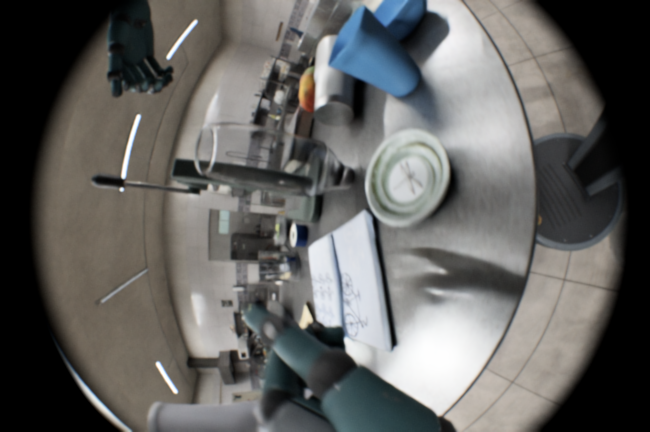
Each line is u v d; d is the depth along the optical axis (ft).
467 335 0.220
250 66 8.199
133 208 4.056
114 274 2.615
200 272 8.340
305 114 1.457
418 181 0.396
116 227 2.971
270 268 1.272
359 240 0.609
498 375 0.843
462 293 0.264
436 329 0.297
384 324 0.433
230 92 7.988
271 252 1.402
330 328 0.297
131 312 3.099
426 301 0.349
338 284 0.722
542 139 0.644
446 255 0.324
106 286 2.059
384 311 0.449
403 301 0.419
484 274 0.227
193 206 7.945
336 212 0.883
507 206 0.196
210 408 0.235
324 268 0.857
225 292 9.277
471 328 0.218
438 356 0.262
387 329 0.420
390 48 0.272
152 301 4.969
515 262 0.170
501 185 0.208
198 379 6.824
